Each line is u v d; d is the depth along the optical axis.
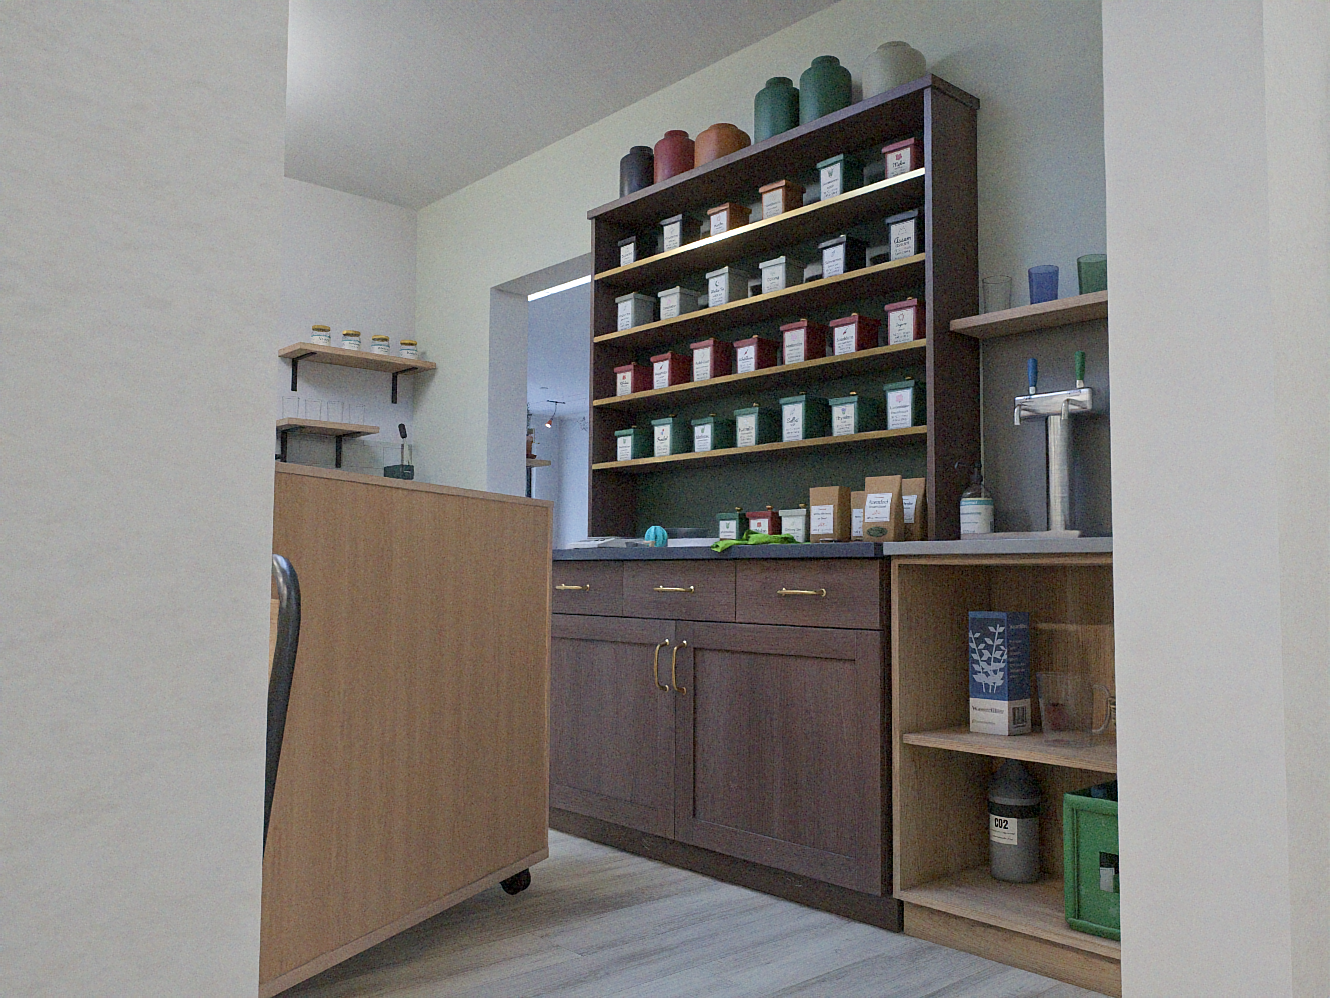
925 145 2.747
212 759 0.454
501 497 2.643
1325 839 1.333
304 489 1.997
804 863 2.637
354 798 2.114
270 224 0.481
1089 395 2.477
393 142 4.354
